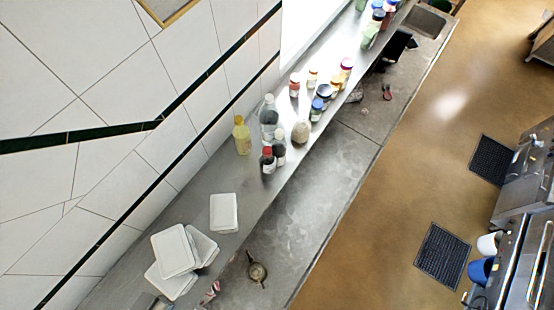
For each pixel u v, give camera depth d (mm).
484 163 3260
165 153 907
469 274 2700
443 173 3163
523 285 2003
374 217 2909
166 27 634
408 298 2613
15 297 693
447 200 3033
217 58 864
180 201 1166
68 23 459
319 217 1963
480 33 4135
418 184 3090
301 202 2000
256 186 1212
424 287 2660
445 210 2985
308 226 1933
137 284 1032
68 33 467
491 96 3659
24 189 554
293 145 1304
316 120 1335
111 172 740
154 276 912
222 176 1222
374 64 2349
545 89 3763
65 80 505
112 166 731
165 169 960
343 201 2021
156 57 656
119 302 1005
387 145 3268
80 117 572
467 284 2694
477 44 4038
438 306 2600
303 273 1808
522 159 2875
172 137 891
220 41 830
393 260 2744
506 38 4124
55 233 689
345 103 2375
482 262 2566
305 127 1220
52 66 474
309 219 1953
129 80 626
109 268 1006
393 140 3301
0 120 452
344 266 2695
